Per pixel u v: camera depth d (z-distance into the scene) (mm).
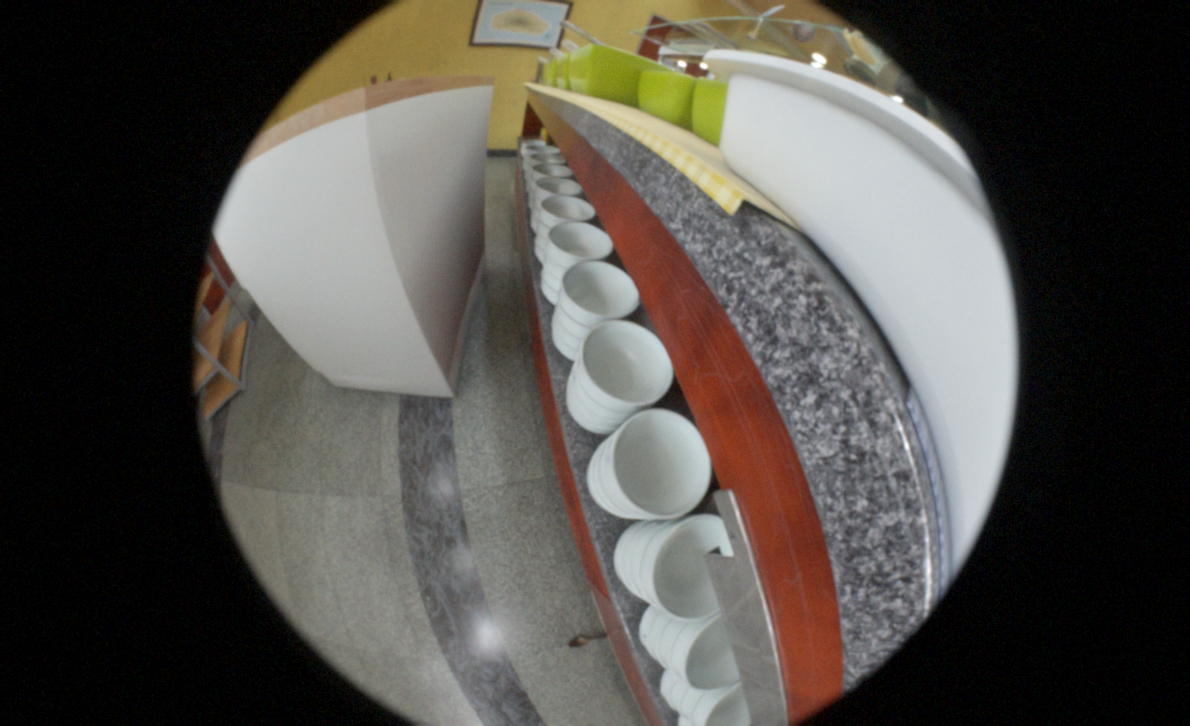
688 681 125
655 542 237
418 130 281
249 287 218
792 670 51
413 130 266
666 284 174
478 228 943
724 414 135
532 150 748
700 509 366
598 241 517
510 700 294
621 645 397
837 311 53
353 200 234
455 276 753
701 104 224
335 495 497
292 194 158
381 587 405
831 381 56
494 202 1623
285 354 617
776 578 90
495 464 777
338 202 222
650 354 390
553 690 361
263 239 172
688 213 103
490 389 913
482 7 657
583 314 374
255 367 492
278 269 244
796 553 83
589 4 887
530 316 977
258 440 385
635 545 271
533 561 638
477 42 999
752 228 75
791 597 77
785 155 66
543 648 464
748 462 119
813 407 62
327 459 543
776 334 73
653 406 498
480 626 457
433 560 536
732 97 74
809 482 62
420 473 673
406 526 562
